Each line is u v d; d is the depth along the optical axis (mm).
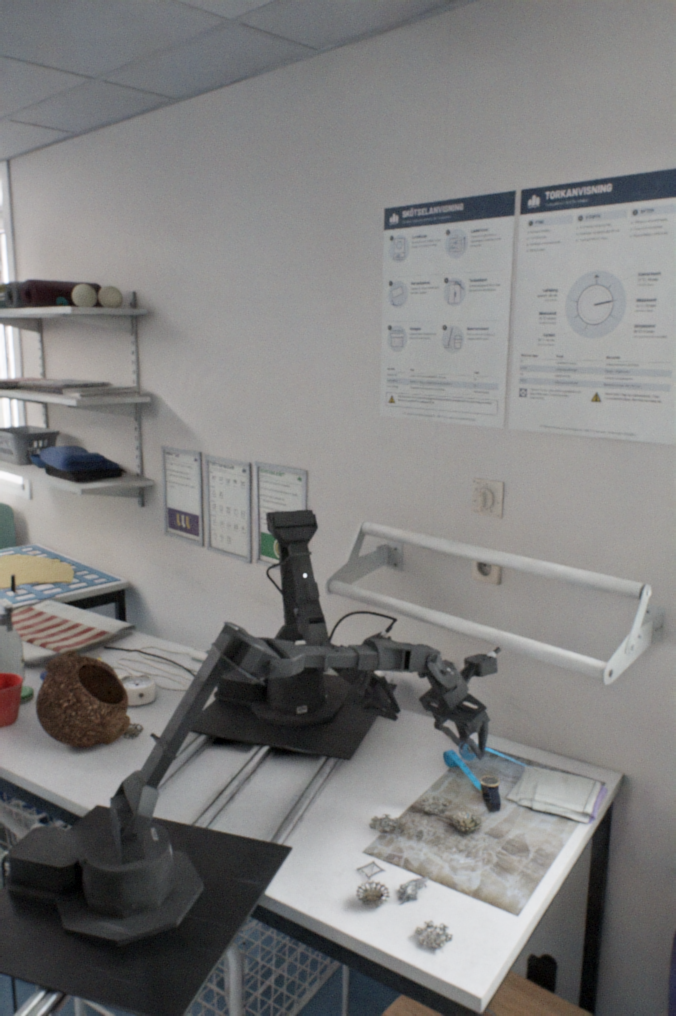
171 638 2844
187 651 2284
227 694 1889
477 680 1903
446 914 1250
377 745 1767
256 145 2189
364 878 1332
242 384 2371
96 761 1689
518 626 1800
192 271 2467
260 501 2383
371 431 2033
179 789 1588
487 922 1234
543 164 1607
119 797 1239
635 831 1665
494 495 1787
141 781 1199
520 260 1668
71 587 2852
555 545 1705
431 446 1904
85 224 2872
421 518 1956
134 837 1165
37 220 3119
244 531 2458
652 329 1495
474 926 1225
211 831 1393
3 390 2910
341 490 2139
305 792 1535
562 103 1562
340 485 2139
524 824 1483
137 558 2934
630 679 1626
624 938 1717
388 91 1852
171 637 2843
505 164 1666
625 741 1653
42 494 3418
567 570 1580
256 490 2381
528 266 1657
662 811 1616
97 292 2780
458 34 1702
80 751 1729
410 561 2001
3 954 1112
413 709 2062
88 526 3167
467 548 1744
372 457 2043
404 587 2027
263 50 1970
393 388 1958
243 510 2447
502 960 1159
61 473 2747
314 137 2034
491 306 1732
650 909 1665
